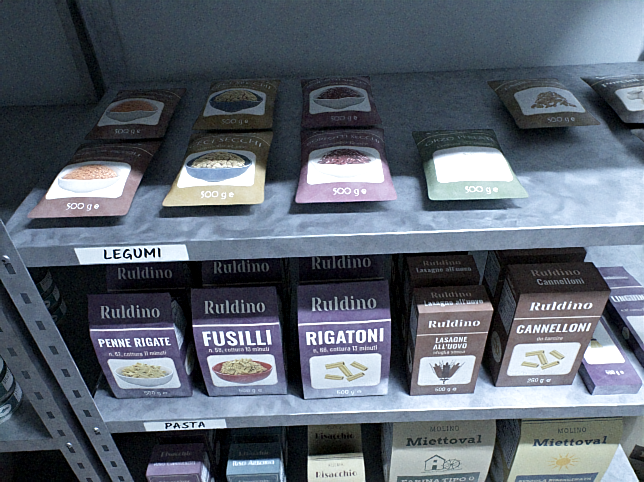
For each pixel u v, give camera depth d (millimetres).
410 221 637
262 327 778
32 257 633
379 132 764
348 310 761
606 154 744
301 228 633
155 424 851
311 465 1017
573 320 774
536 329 785
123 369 825
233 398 871
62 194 647
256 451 1027
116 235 633
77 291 1143
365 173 656
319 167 666
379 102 906
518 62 1019
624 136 782
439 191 642
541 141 780
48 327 705
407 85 959
